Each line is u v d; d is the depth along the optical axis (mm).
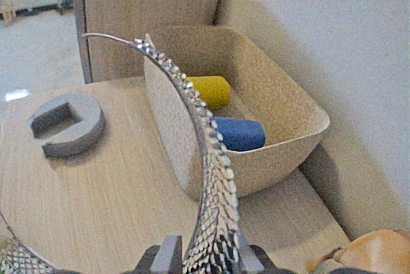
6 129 227
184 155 181
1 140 215
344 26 194
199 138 99
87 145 234
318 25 222
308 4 224
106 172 226
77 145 221
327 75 230
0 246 124
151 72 240
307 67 253
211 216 88
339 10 193
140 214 204
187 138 166
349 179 228
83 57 339
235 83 347
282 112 266
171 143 212
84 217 188
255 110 313
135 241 185
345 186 234
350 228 232
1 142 213
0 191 176
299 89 236
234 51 325
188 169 182
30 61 1620
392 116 171
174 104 181
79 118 241
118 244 179
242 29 346
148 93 285
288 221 229
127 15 321
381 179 190
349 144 222
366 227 211
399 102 162
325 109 243
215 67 352
